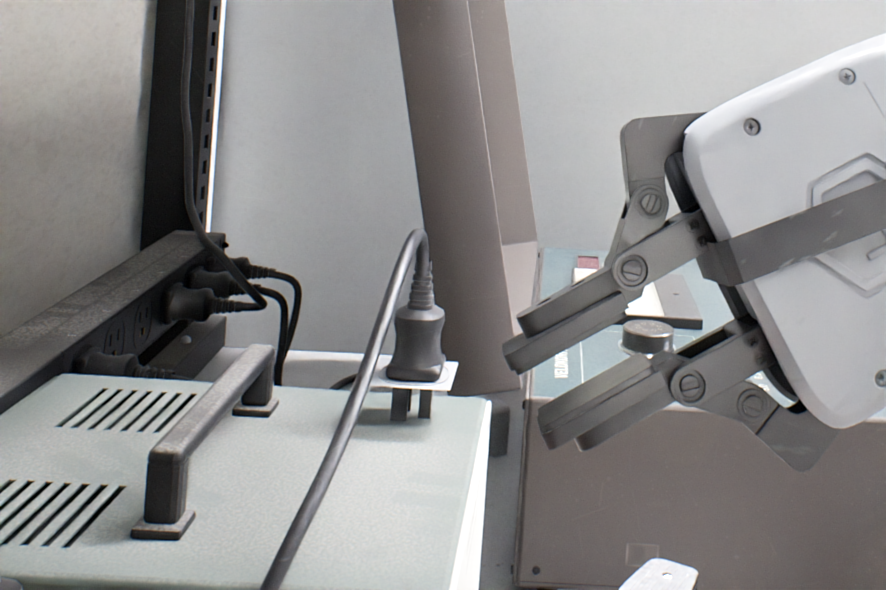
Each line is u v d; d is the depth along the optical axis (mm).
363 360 420
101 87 900
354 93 1224
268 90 1228
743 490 626
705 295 887
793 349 300
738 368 311
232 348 1034
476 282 620
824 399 299
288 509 414
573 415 303
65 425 478
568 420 303
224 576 364
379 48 1223
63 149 834
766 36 1206
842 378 300
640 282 315
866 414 302
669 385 311
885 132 314
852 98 316
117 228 959
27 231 782
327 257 1225
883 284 307
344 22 1224
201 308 784
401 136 1222
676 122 330
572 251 1017
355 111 1224
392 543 394
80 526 391
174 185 994
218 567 369
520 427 888
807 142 312
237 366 480
